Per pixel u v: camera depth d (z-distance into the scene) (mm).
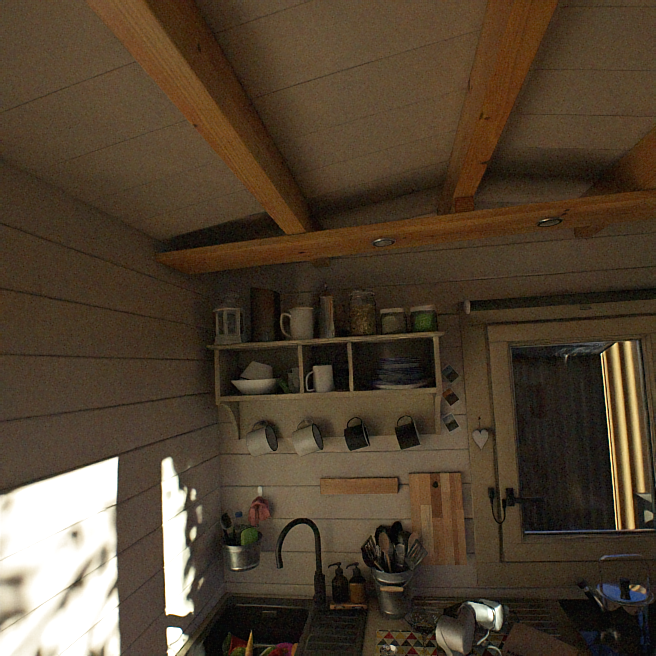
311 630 1550
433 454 1783
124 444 1266
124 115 864
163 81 647
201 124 769
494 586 1702
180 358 1638
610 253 1739
